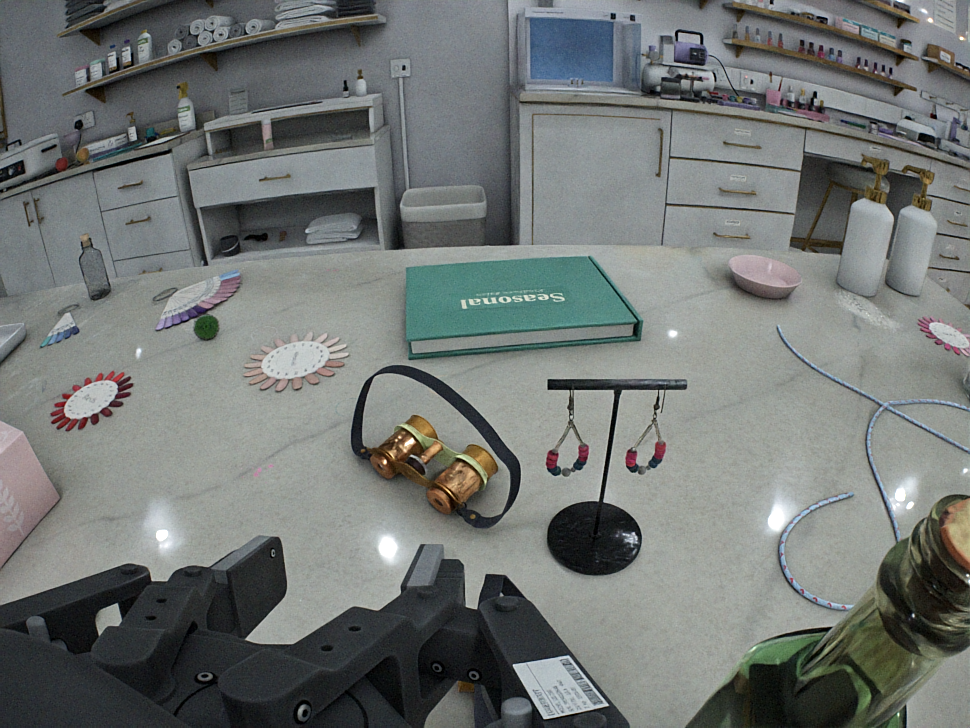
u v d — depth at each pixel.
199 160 1.962
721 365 0.485
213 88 2.111
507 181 2.450
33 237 1.945
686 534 0.322
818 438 0.390
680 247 0.746
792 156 1.860
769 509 0.333
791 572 0.287
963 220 1.951
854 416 0.410
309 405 0.448
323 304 0.610
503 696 0.092
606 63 2.039
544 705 0.074
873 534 0.300
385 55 2.103
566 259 0.642
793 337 0.528
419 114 2.263
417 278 0.603
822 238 2.567
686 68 1.940
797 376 0.466
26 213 1.843
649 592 0.288
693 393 0.449
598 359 0.498
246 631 0.133
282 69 2.100
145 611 0.087
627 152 1.880
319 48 2.061
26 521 0.300
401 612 0.110
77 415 0.430
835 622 0.250
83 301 0.675
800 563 0.291
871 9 1.822
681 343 0.520
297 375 0.482
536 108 1.791
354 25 1.910
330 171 1.977
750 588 0.282
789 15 1.835
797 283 0.603
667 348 0.512
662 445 0.285
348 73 2.138
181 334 0.564
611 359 0.497
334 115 2.211
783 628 0.254
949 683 0.191
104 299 0.672
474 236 2.201
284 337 0.548
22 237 1.936
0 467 0.278
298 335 0.550
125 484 0.360
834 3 1.843
